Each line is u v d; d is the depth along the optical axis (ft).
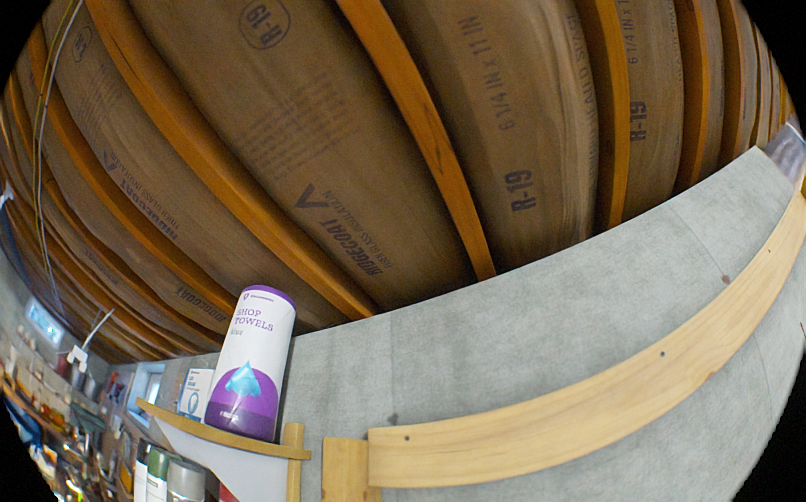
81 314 2.513
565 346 0.960
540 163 1.035
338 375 1.441
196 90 0.815
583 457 0.598
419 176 1.268
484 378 1.062
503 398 0.956
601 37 0.619
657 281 0.844
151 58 0.630
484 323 1.253
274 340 1.298
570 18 0.604
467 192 1.173
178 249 1.509
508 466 0.654
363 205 1.274
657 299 0.800
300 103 0.906
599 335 0.896
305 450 1.042
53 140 0.539
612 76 0.716
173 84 0.785
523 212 1.274
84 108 0.535
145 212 1.115
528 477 0.659
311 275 1.540
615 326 0.872
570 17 0.603
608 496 0.407
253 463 0.878
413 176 1.257
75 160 0.715
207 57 0.692
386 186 1.234
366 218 1.337
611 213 1.266
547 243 1.415
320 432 1.208
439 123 0.943
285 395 1.495
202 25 0.571
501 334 1.167
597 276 1.071
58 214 0.944
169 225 1.176
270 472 0.926
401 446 0.887
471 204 1.221
